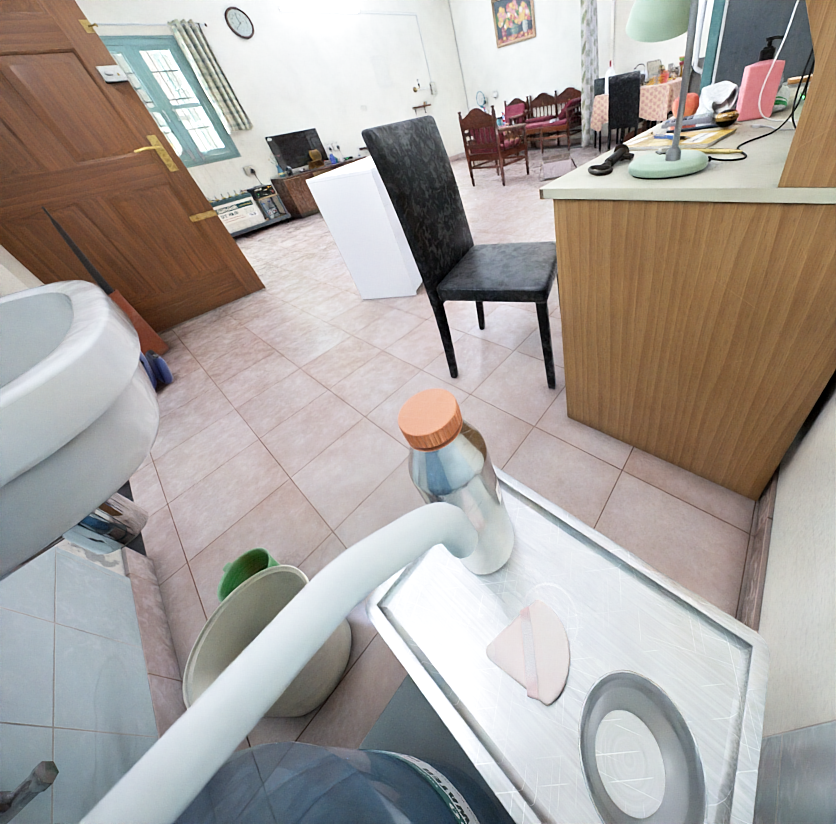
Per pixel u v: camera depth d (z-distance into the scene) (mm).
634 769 250
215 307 2448
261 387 1567
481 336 1603
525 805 239
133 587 816
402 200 958
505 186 4213
